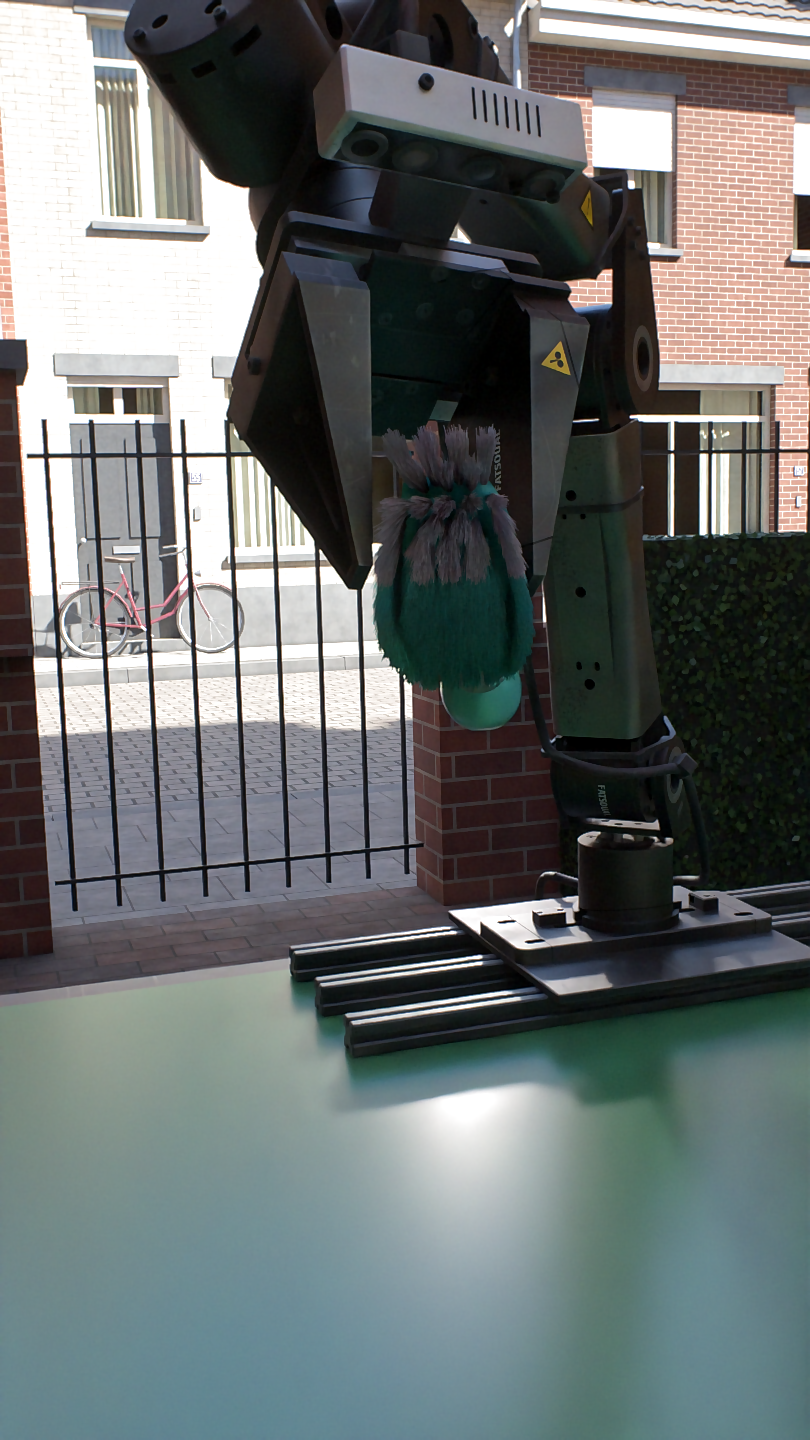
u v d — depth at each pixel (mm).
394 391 477
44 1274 534
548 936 847
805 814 3534
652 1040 762
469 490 427
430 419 512
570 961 827
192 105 447
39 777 3345
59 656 3433
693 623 3344
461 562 427
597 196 697
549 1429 433
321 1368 468
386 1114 674
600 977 796
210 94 441
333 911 3724
